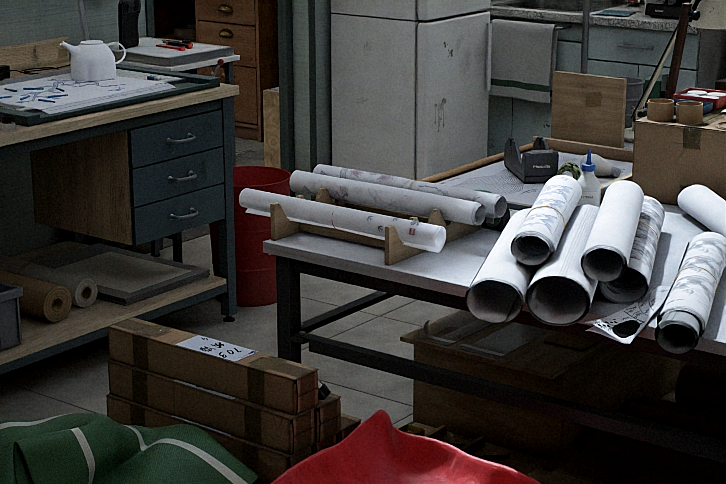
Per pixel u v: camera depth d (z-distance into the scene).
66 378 4.643
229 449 2.980
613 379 3.793
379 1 6.397
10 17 5.214
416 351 3.841
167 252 5.968
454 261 3.215
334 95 6.662
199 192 4.913
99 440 2.816
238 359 2.967
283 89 6.650
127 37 5.389
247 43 7.845
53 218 4.933
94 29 5.534
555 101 4.264
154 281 4.986
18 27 5.249
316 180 3.527
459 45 6.494
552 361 3.611
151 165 4.714
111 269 5.118
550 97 6.781
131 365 3.144
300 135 6.691
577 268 2.838
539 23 6.709
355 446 2.928
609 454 3.489
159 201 4.773
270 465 2.916
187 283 5.035
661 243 3.344
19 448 2.784
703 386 3.888
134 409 3.138
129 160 4.651
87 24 5.503
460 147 6.636
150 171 4.715
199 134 4.867
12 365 4.393
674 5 6.482
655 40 6.453
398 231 3.191
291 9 6.551
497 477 2.805
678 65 3.869
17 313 4.432
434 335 3.792
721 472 3.466
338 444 2.896
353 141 6.654
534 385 3.638
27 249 5.451
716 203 3.409
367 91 6.544
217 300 5.379
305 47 6.560
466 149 6.678
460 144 6.632
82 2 5.220
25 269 4.909
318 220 3.325
